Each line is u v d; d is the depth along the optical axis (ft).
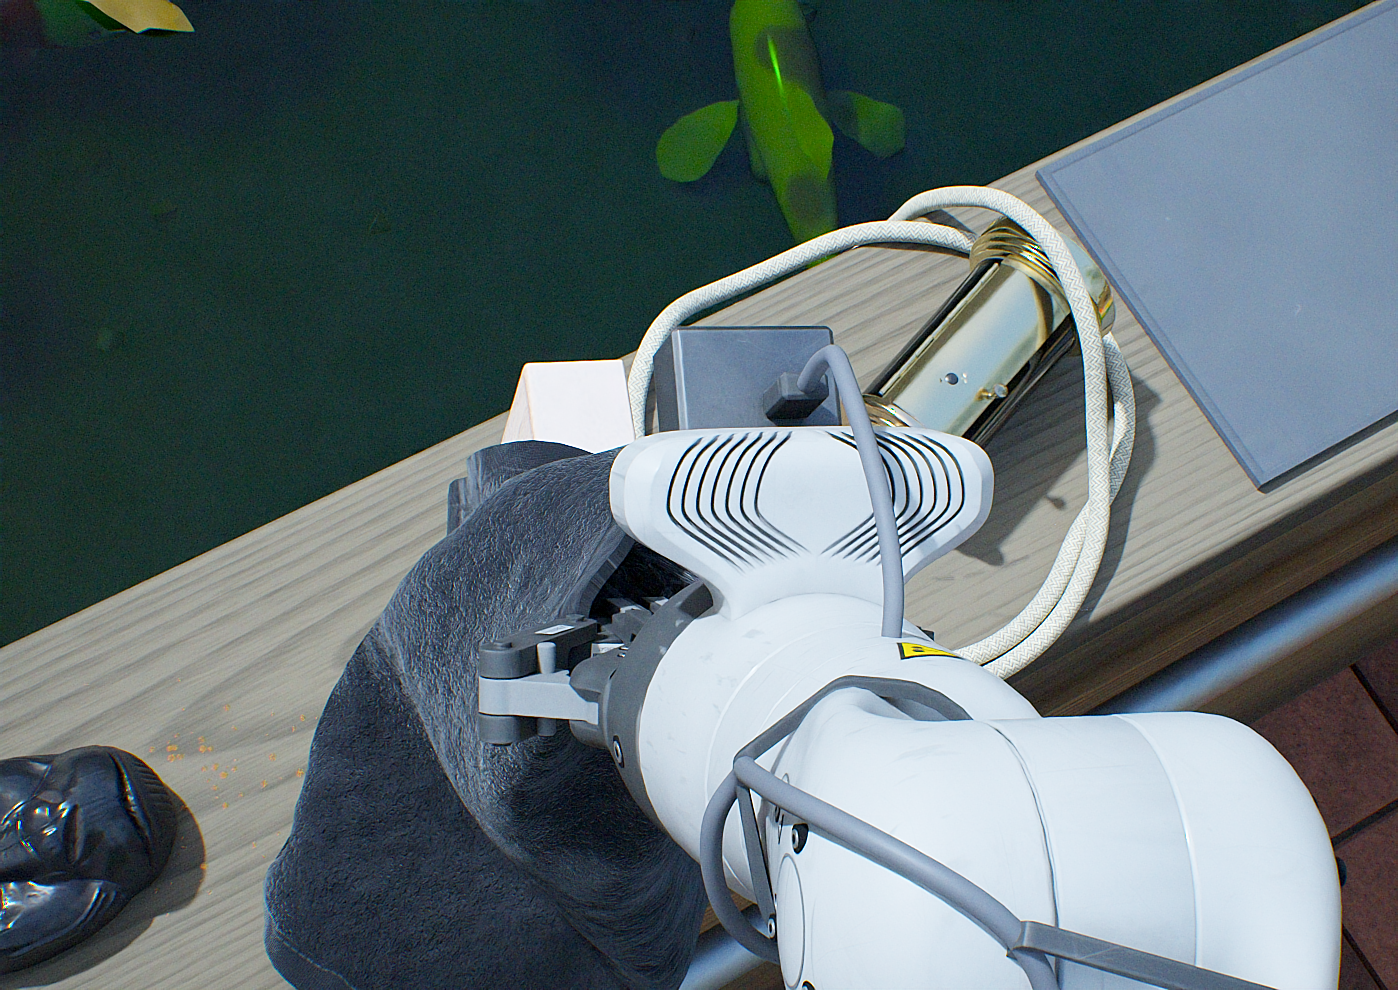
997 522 3.527
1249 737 1.827
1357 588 4.105
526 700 2.510
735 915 2.082
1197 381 3.651
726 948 3.694
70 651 3.216
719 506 2.252
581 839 2.963
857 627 2.176
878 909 1.706
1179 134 3.799
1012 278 3.478
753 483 2.256
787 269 3.644
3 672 3.190
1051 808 1.738
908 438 2.313
